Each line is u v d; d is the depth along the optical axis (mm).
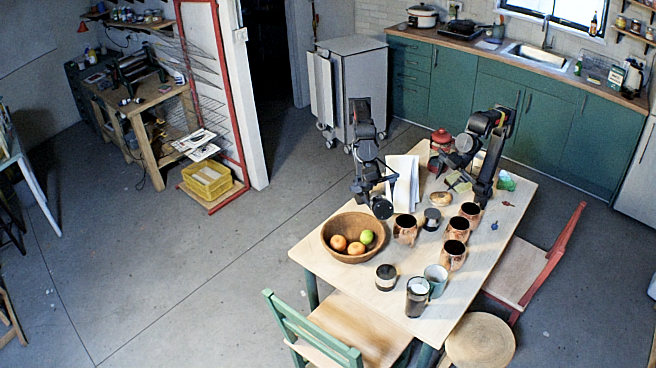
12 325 1808
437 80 3092
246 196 2836
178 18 2340
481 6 2980
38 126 3735
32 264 2271
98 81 3049
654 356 1394
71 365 1664
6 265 2241
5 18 2776
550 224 2439
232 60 2244
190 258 2358
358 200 1585
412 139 3364
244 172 2786
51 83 3680
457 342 1365
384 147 3277
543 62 2765
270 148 3344
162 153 2999
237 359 1796
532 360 1669
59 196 2944
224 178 2765
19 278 2149
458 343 1361
